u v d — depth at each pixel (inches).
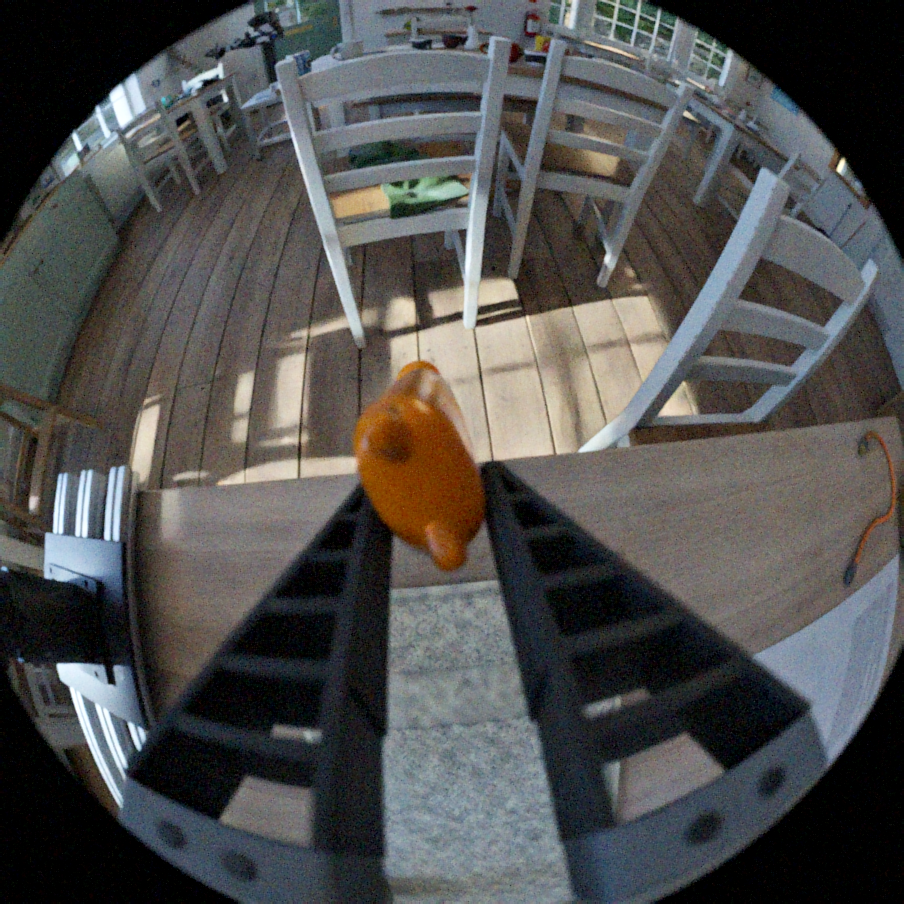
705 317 13.49
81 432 40.53
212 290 48.34
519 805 5.93
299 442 40.54
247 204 56.46
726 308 12.67
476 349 44.58
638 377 43.54
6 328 22.55
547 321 45.80
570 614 2.26
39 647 3.30
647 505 8.50
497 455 40.08
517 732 6.68
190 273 50.21
